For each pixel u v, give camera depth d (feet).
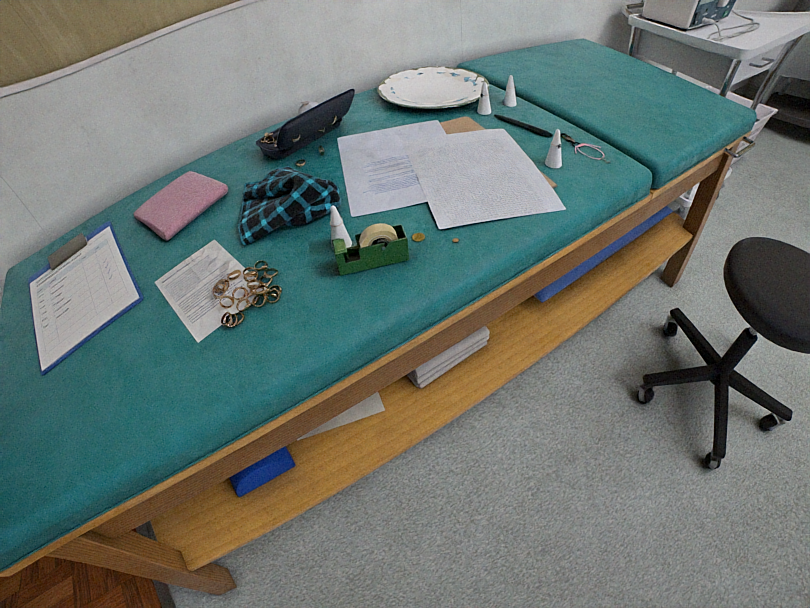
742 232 5.342
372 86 3.601
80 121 2.390
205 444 1.700
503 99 3.155
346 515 3.597
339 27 3.055
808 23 3.571
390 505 3.628
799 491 3.128
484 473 3.732
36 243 2.683
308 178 2.269
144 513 1.913
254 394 1.735
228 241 2.333
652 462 3.564
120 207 2.757
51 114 2.245
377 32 3.254
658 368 4.171
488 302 2.448
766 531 2.968
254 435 1.855
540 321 3.658
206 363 1.831
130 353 1.899
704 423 3.704
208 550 2.658
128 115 2.588
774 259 2.757
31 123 2.204
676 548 3.024
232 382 1.763
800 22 3.745
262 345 1.870
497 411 4.099
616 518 3.302
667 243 4.119
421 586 3.158
